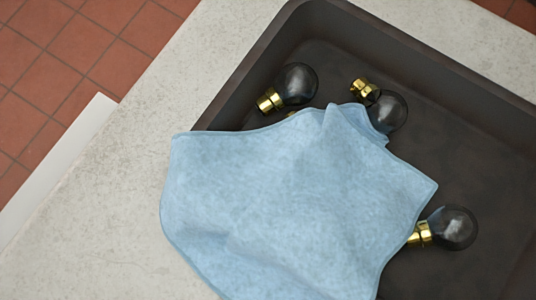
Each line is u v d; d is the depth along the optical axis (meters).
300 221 0.477
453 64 0.525
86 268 0.534
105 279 0.530
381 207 0.506
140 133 0.572
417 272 0.525
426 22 0.605
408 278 0.524
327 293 0.468
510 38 0.598
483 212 0.541
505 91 0.516
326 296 0.483
